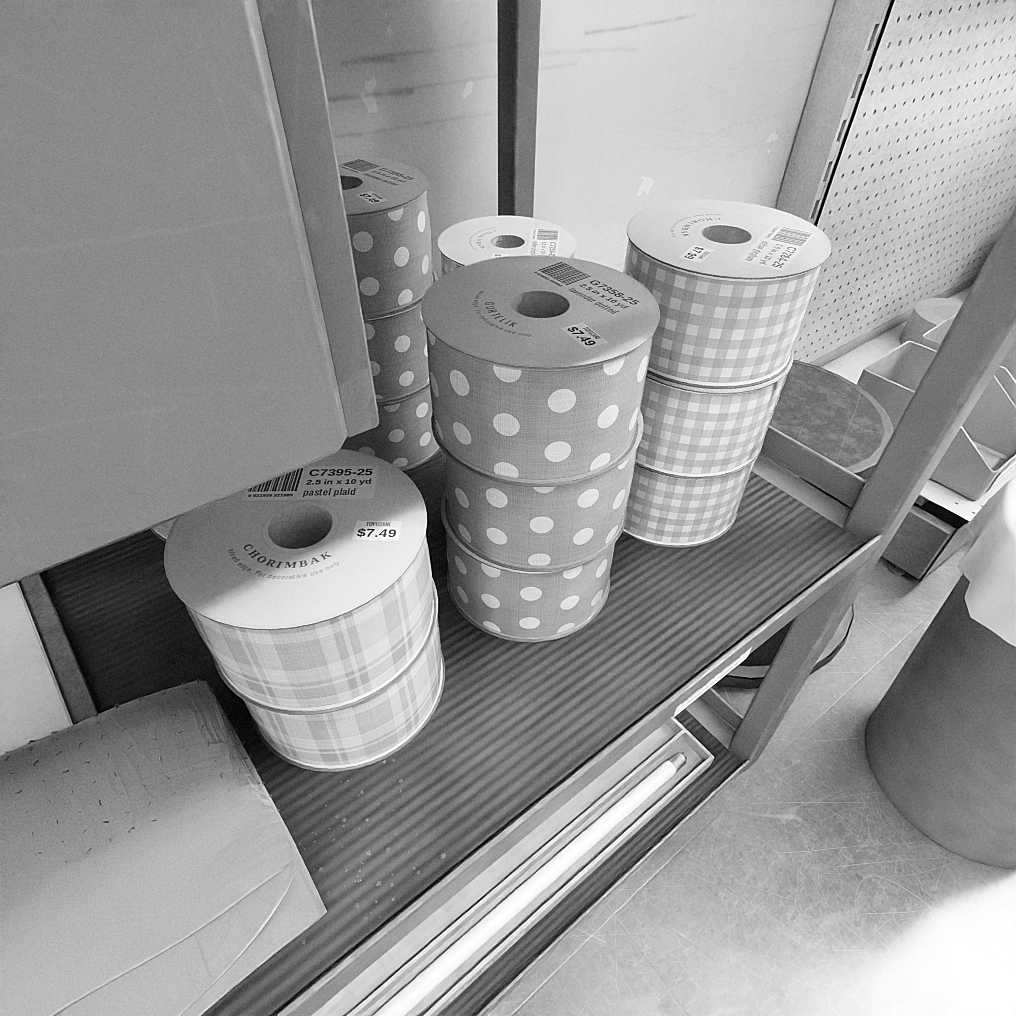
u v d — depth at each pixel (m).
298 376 0.100
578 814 0.670
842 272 1.140
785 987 0.700
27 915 0.278
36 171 0.068
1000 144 1.236
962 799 0.736
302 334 0.096
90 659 0.393
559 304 0.318
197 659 0.394
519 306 0.319
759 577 0.448
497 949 0.572
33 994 0.259
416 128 0.603
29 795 0.301
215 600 0.261
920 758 0.767
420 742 0.358
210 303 0.086
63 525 0.090
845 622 1.003
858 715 0.926
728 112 0.841
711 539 0.472
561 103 0.682
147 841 0.299
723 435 0.398
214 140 0.076
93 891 0.285
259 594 0.263
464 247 0.516
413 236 0.418
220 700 0.374
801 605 0.427
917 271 1.337
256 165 0.080
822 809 0.832
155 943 0.271
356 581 0.269
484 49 0.602
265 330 0.092
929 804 0.780
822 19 0.853
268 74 0.078
